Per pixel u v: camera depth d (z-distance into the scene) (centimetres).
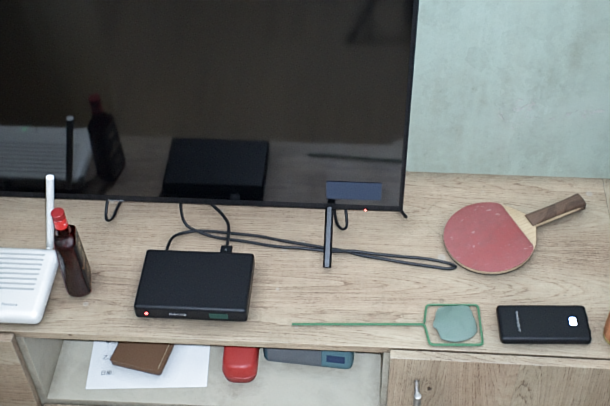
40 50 143.1
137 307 154.9
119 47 141.7
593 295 159.5
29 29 140.4
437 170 178.2
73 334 155.7
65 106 150.8
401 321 156.4
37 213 172.8
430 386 157.1
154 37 140.0
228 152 155.8
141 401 169.8
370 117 148.6
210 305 154.7
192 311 154.7
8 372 161.5
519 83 162.4
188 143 154.9
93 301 159.7
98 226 170.6
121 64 144.0
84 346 177.6
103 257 165.9
